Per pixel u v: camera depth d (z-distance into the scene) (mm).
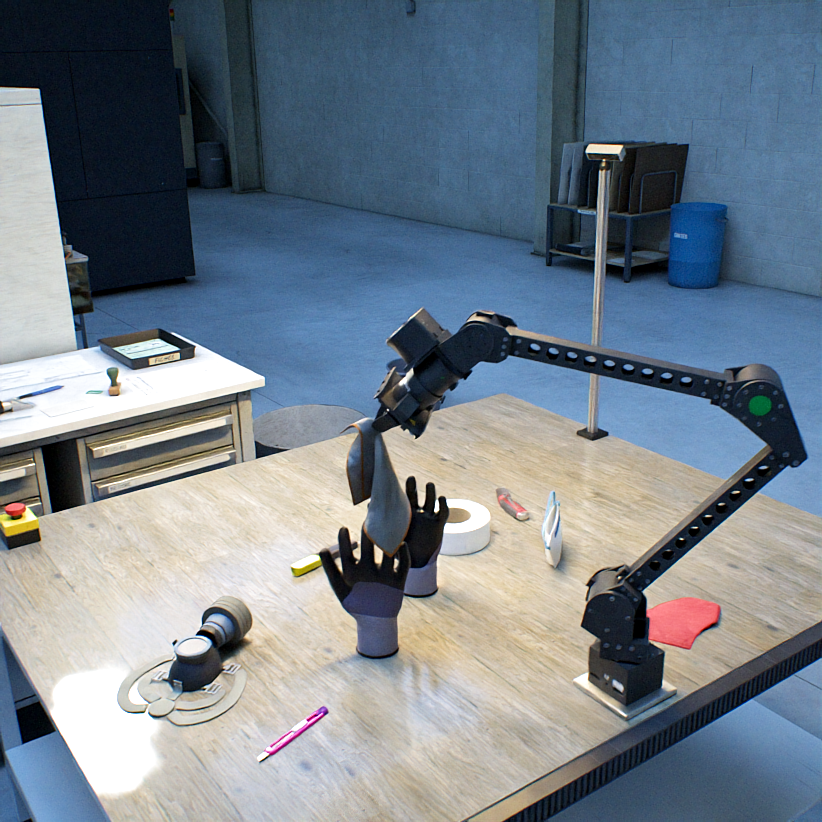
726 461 4310
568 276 7920
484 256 8778
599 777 1412
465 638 1702
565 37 8242
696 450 4435
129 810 1330
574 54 8352
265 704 1541
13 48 6739
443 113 10024
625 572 1479
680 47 7558
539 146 8467
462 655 1654
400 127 10665
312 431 3326
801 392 5144
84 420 2341
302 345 6199
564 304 7048
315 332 6484
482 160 9703
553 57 8106
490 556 1978
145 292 7721
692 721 1516
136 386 2558
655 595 1822
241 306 7212
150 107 7412
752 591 1828
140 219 7599
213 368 2692
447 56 9776
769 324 6416
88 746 1456
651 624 1722
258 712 1523
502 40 9102
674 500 2203
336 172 11904
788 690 2769
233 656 1667
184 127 13760
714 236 7263
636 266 8225
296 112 12337
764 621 1731
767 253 7348
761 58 7031
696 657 1634
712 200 7638
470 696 1548
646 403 5039
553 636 1702
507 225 9621
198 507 2225
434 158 10308
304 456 2495
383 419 1471
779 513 2130
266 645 1696
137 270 7695
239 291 7679
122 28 7135
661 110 7834
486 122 9532
